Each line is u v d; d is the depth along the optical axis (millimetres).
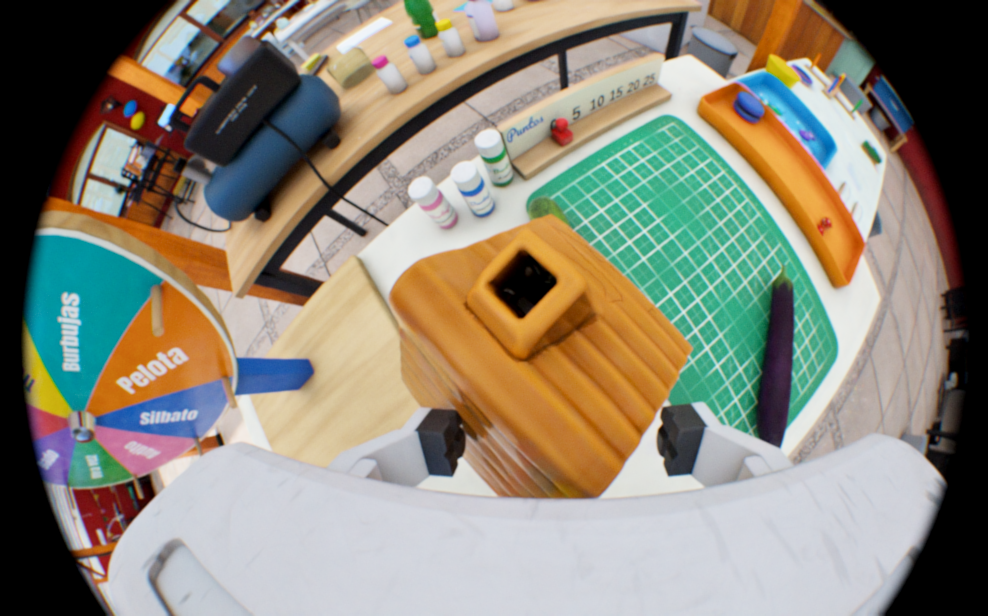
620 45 1032
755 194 274
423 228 372
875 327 637
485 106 1174
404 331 94
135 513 1681
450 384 83
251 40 131
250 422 440
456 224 362
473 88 402
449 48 319
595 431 70
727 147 283
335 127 384
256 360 282
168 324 106
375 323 354
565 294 63
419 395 126
